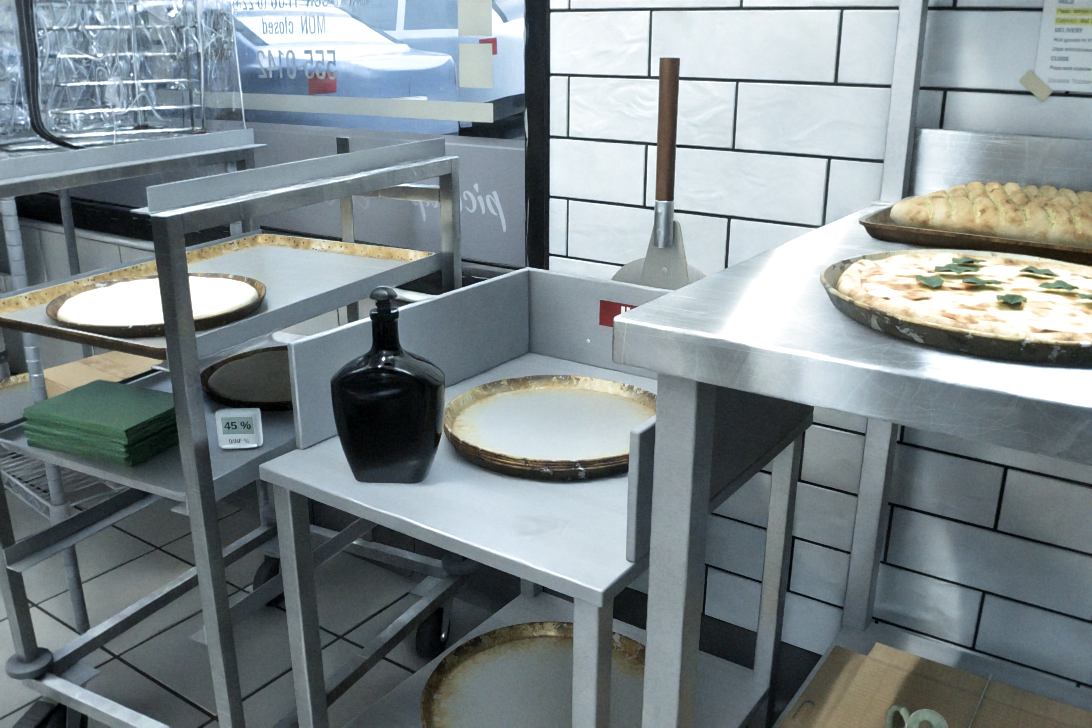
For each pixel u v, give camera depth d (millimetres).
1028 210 984
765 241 1483
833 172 1394
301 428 1201
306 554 1209
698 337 728
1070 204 1020
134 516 2356
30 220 2718
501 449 1180
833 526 1546
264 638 1879
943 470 1418
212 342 1188
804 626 1625
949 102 1278
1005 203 999
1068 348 648
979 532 1410
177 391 1134
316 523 2275
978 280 789
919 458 1434
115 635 1647
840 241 1056
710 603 1725
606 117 1584
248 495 2407
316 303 1355
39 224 2657
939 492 1430
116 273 1524
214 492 1193
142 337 1242
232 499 2435
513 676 1456
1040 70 1203
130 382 1587
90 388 1449
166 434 1375
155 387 1617
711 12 1434
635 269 1450
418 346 1355
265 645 1857
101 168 1448
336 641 1872
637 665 1483
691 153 1515
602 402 1333
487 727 1346
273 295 1445
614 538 999
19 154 1679
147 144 1553
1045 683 1347
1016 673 1370
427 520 1035
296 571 1201
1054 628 1382
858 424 1476
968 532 1420
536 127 1667
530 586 1690
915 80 1241
